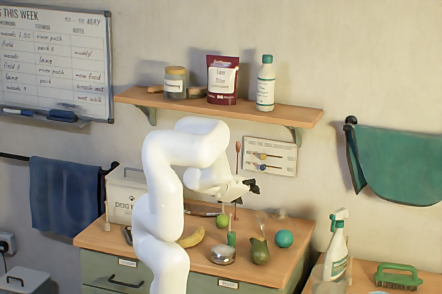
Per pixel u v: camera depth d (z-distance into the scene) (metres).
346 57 2.346
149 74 2.609
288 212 2.617
